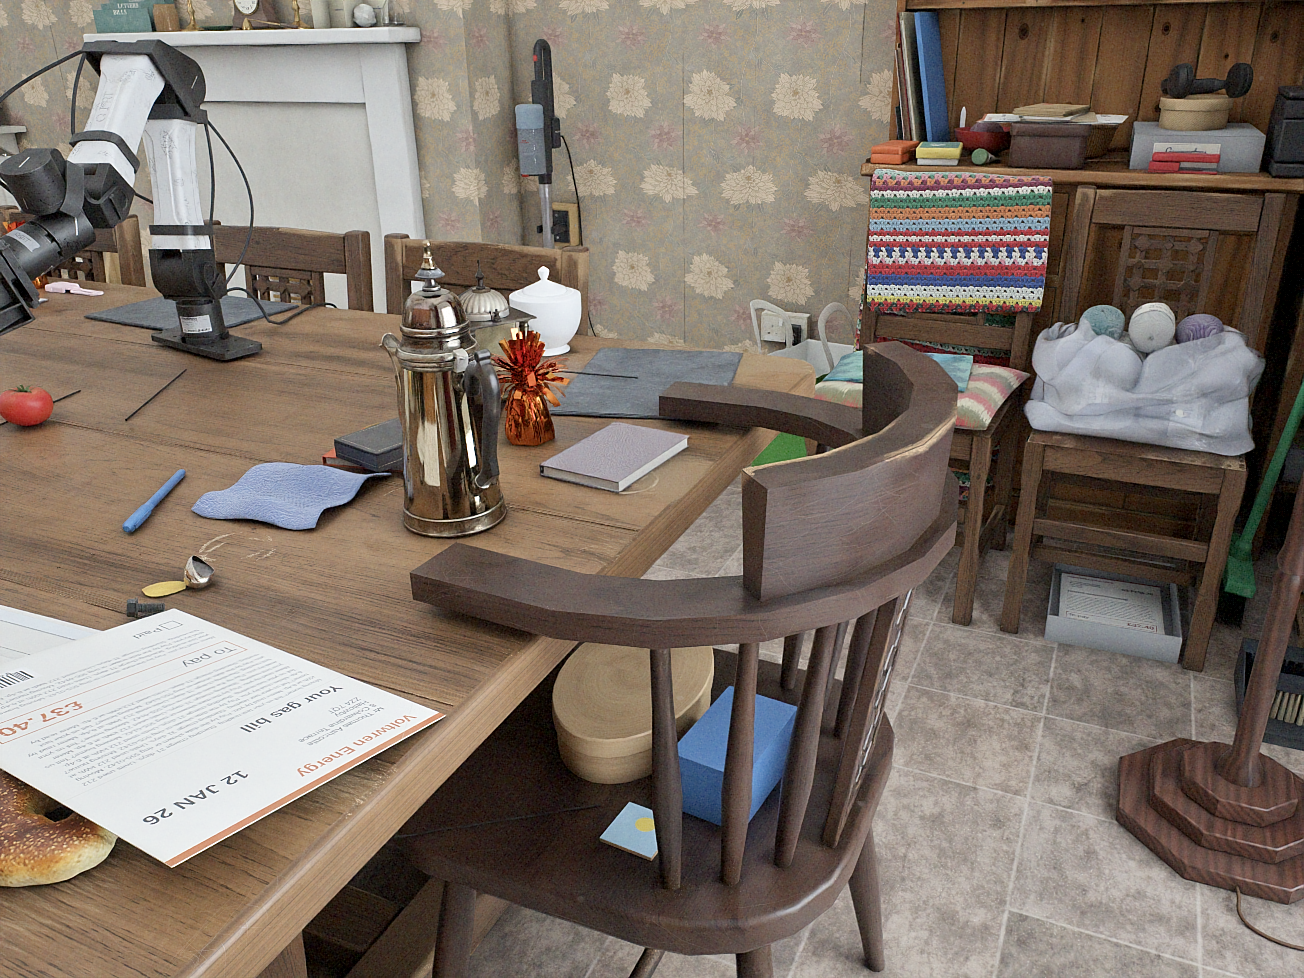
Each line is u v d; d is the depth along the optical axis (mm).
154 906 564
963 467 2501
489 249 1710
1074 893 1536
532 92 3086
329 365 1492
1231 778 1612
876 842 1639
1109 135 2480
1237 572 2202
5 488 1099
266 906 569
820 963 1428
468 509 968
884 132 2856
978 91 2684
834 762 1127
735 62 2952
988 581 2406
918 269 2380
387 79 3100
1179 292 2310
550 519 1008
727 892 959
